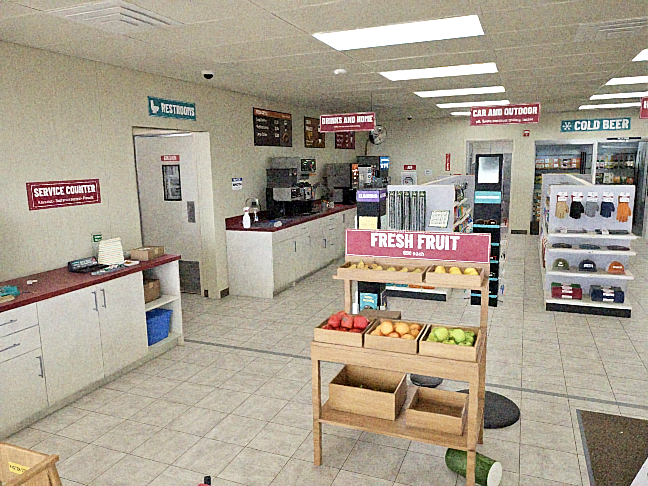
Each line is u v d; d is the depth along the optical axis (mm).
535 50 4372
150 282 4543
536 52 4457
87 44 3840
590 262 5558
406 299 6243
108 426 3363
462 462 2708
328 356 2735
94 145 4464
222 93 6279
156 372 4213
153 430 3302
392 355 2594
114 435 3251
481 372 2994
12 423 3199
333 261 8481
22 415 3261
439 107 9170
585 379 3930
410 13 3177
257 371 4194
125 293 4058
